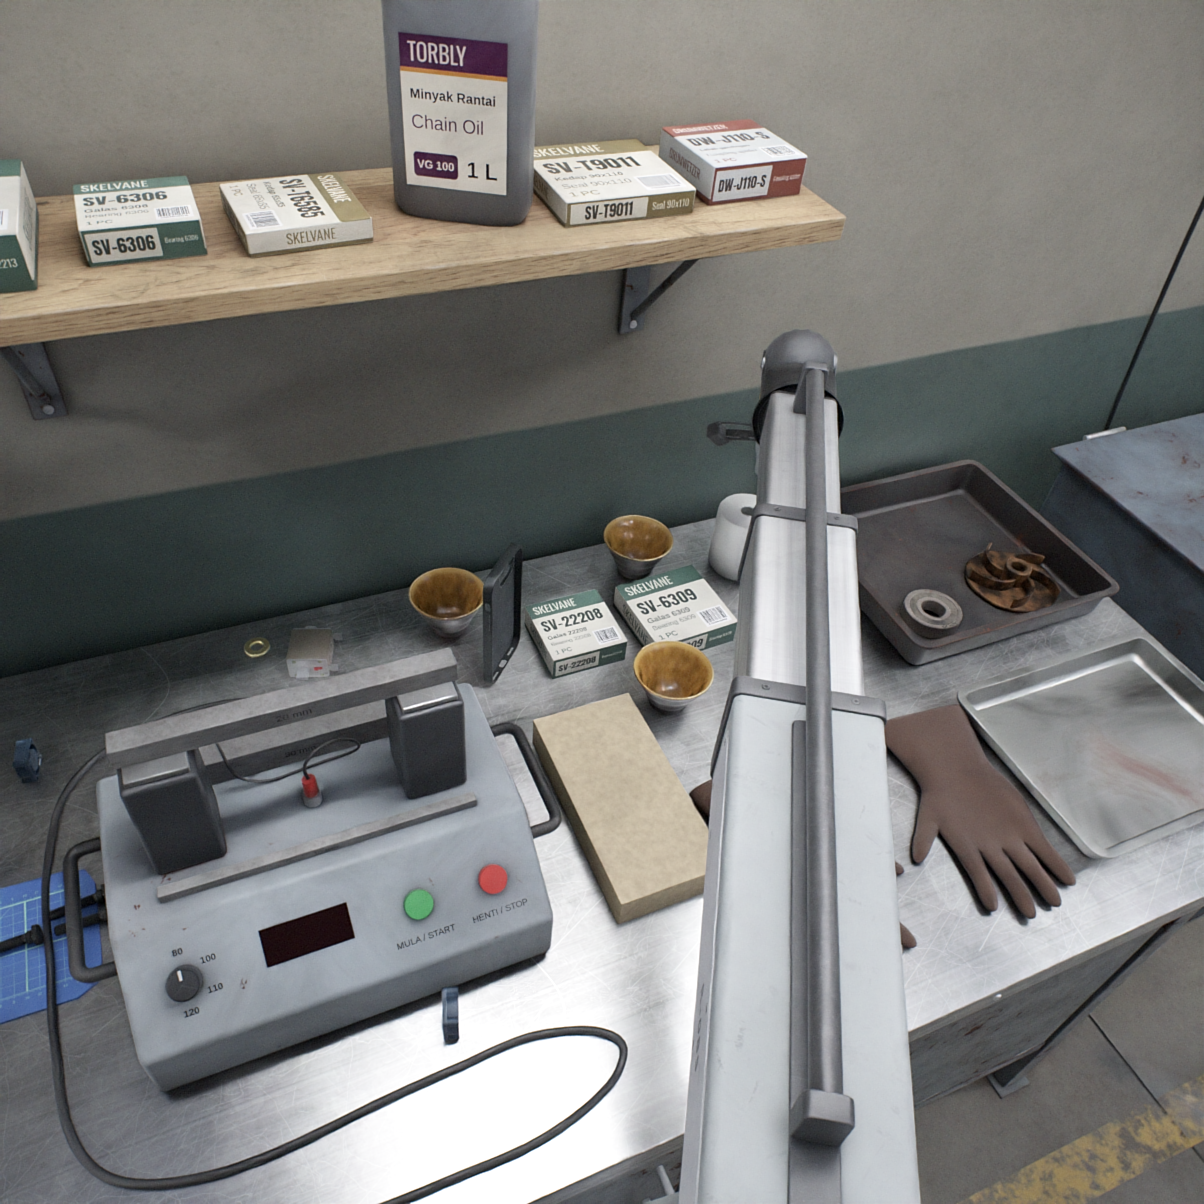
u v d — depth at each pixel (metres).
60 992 0.829
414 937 0.802
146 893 0.766
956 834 1.002
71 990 0.831
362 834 0.806
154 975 0.742
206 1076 0.782
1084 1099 1.656
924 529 1.375
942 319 1.296
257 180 0.786
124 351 0.896
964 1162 1.571
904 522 1.384
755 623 0.654
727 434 1.094
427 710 0.773
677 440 1.251
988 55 1.049
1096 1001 1.417
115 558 1.041
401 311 0.978
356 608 1.188
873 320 1.247
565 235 0.801
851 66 0.993
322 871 0.791
